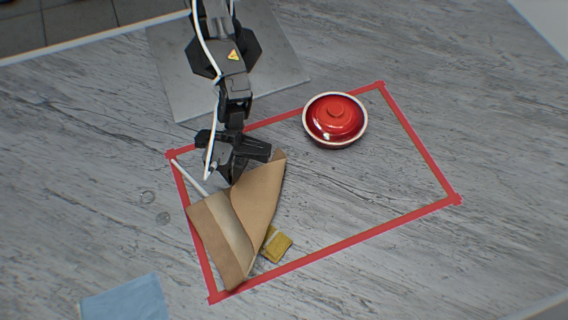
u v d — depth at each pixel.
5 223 0.952
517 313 0.099
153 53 1.193
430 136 1.046
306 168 1.008
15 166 1.026
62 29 2.400
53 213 0.962
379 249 0.904
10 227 0.947
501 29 1.225
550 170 0.992
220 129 1.069
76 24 2.419
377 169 1.002
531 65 1.154
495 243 0.906
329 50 1.198
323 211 0.951
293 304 0.851
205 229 0.913
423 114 1.080
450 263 0.886
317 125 1.004
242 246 0.900
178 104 1.100
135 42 1.229
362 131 1.002
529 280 0.866
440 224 0.930
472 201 0.956
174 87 1.129
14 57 1.212
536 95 1.103
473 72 1.146
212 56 0.741
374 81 1.138
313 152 1.030
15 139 1.066
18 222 0.953
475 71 1.148
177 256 0.906
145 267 0.895
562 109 1.079
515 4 1.258
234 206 0.890
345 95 1.060
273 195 0.925
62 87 1.149
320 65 1.171
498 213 0.940
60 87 1.149
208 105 1.097
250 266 0.841
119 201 0.974
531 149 1.021
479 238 0.912
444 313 0.837
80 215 0.958
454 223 0.931
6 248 0.923
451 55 1.179
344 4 1.293
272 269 0.887
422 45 1.200
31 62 1.197
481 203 0.953
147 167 1.018
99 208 0.966
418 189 0.974
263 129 1.067
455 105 1.092
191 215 0.917
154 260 0.902
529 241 0.907
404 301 0.850
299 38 1.225
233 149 0.795
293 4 1.298
